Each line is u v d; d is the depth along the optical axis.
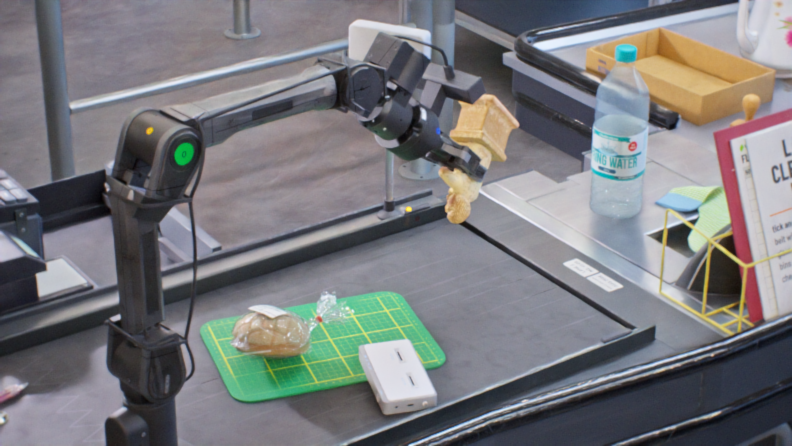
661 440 2.239
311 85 2.000
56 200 2.959
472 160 2.179
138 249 1.893
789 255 2.355
